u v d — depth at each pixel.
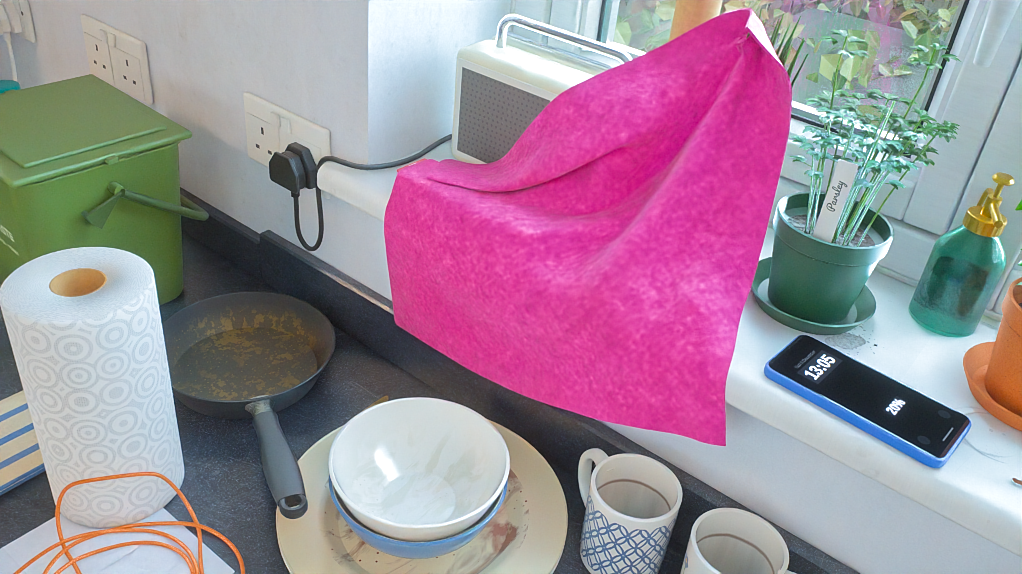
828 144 0.720
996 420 0.703
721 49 0.806
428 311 0.921
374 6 0.866
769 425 0.755
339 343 1.064
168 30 1.094
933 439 0.662
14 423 0.889
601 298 0.780
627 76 0.830
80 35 1.236
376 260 1.012
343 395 0.988
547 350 0.838
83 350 0.697
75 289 0.750
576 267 0.818
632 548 0.770
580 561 0.828
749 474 0.790
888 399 0.696
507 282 0.833
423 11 0.924
